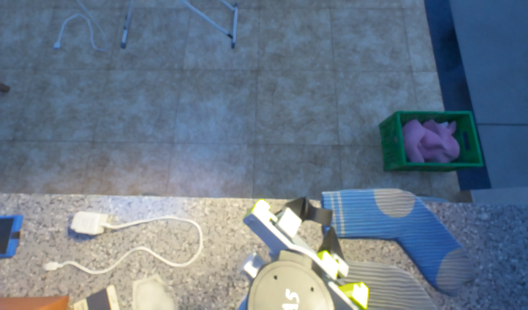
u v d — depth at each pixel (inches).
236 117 57.72
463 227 17.07
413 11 64.85
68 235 17.54
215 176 54.03
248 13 65.93
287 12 65.71
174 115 58.24
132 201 18.09
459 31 62.80
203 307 16.10
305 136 56.06
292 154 54.98
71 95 60.36
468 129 47.70
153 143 56.46
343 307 9.90
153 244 17.24
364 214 17.02
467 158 47.86
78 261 17.05
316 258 9.36
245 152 55.36
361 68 60.53
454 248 16.33
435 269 16.00
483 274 16.25
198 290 16.38
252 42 63.34
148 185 53.82
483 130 55.48
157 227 17.55
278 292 5.70
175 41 64.00
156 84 60.65
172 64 62.11
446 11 64.53
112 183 54.13
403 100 57.94
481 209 17.37
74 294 16.50
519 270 16.27
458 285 15.81
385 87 58.97
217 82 60.38
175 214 17.77
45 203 18.20
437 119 51.18
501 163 53.35
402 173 53.24
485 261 16.46
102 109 59.14
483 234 16.92
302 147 55.37
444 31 62.86
